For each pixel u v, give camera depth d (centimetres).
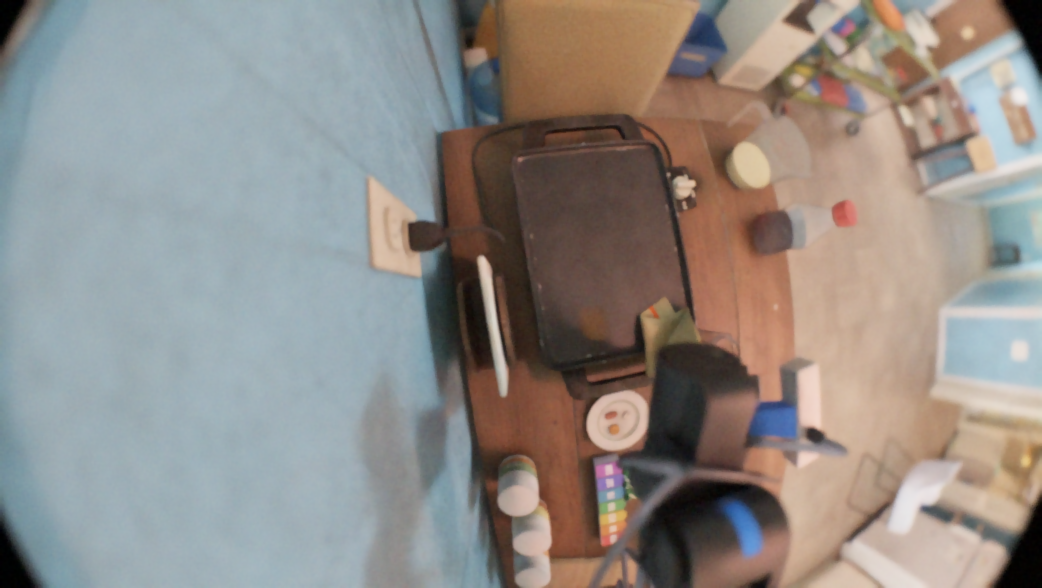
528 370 45.7
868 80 74.8
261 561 5.9
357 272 18.7
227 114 7.6
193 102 5.9
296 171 12.5
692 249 46.3
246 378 8.4
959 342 93.6
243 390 8.1
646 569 13.7
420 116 38.6
